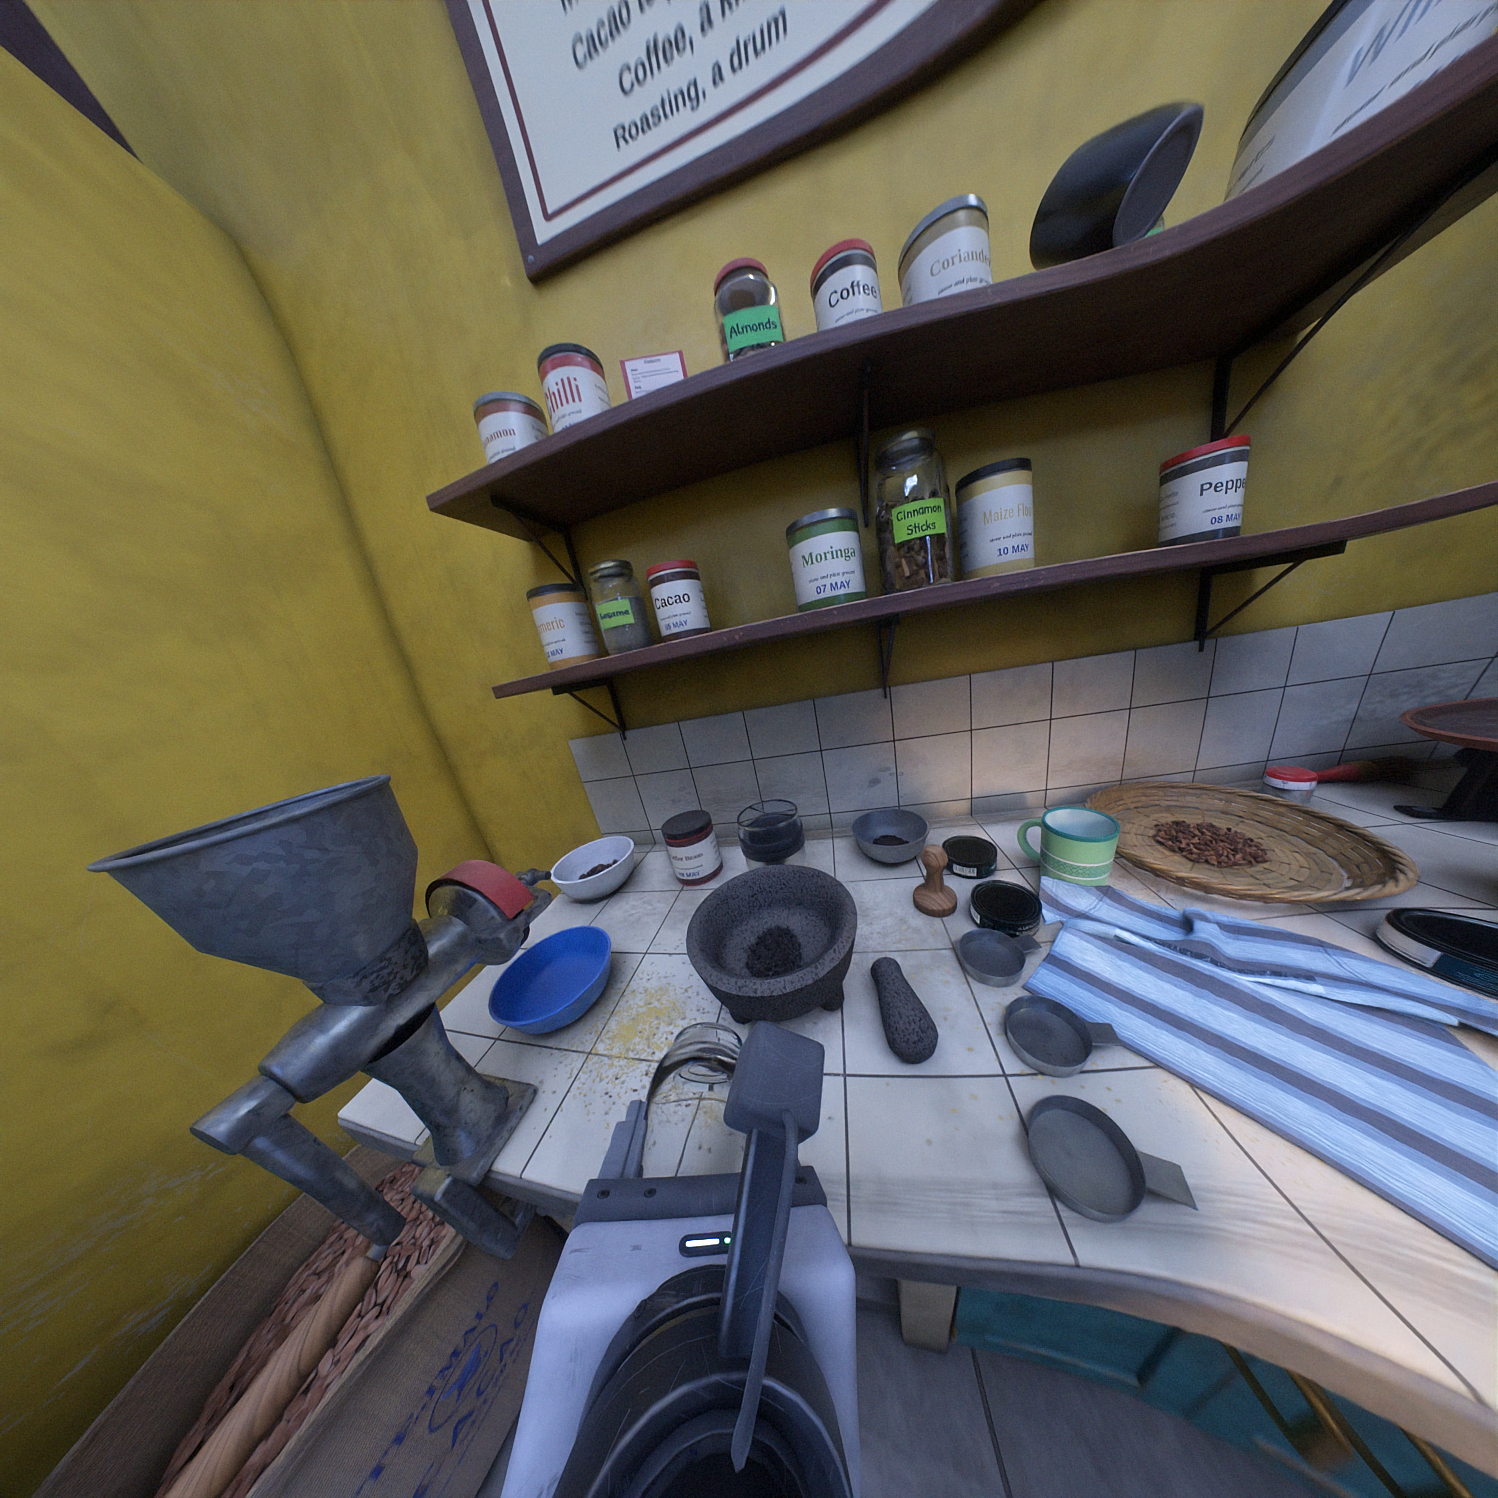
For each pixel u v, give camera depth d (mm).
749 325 406
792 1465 58
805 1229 102
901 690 652
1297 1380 264
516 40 421
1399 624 467
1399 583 460
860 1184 237
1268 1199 180
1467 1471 301
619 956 521
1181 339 378
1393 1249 165
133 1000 410
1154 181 260
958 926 454
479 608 753
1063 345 377
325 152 511
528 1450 67
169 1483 364
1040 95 373
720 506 611
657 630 704
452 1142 275
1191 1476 413
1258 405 427
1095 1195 198
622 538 656
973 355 386
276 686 595
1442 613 455
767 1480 56
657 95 414
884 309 475
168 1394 396
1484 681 473
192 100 525
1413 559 449
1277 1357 163
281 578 610
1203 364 425
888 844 643
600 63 413
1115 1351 388
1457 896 312
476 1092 301
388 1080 247
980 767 673
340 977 225
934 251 346
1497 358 387
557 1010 375
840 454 554
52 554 402
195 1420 405
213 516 524
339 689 696
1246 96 356
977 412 501
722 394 398
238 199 554
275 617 599
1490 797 379
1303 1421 268
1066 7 356
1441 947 253
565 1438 68
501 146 457
